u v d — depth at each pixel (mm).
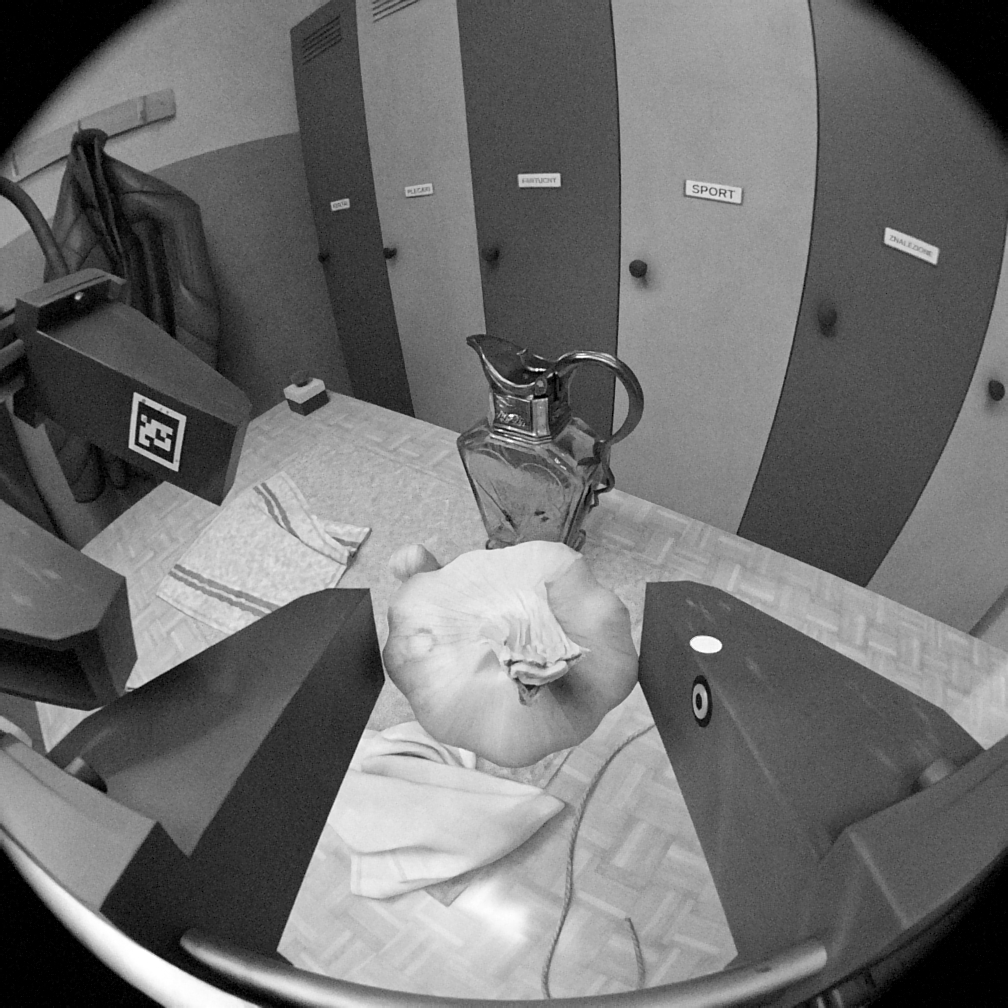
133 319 89
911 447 500
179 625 481
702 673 60
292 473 714
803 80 296
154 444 85
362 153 776
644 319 690
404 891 259
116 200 529
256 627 75
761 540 790
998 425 368
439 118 634
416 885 263
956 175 235
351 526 593
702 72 370
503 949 227
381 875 269
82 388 72
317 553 563
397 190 799
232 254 924
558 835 306
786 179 414
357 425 823
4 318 53
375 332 1133
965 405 402
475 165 671
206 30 446
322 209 957
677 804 314
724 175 464
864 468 576
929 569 560
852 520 636
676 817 305
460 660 84
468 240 791
